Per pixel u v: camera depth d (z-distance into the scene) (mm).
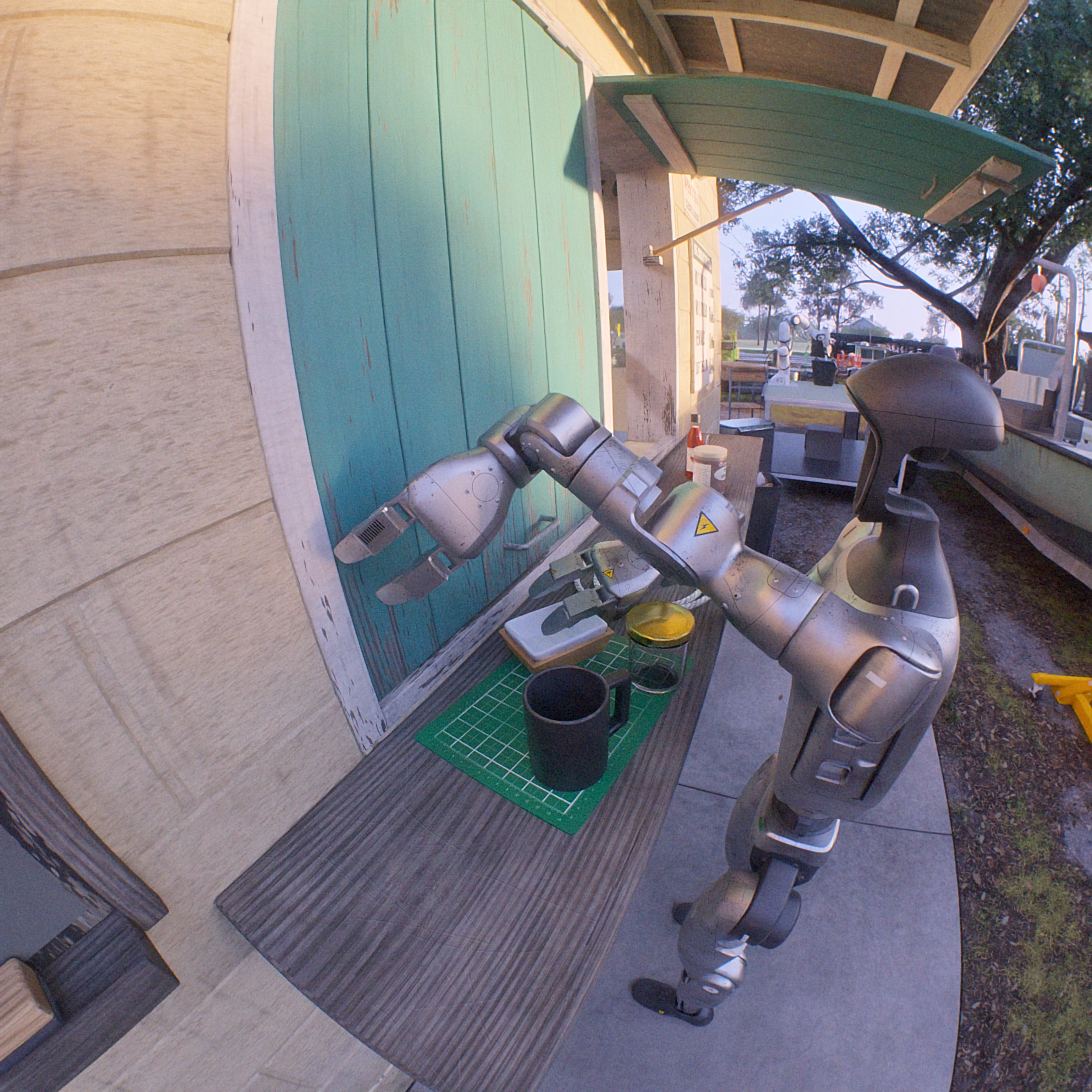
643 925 949
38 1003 87
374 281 413
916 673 239
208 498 296
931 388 264
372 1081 469
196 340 265
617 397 3167
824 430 3887
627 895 316
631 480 346
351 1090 419
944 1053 404
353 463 434
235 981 294
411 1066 188
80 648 216
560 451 362
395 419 476
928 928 728
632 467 351
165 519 267
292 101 272
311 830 376
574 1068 622
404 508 374
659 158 1182
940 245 8891
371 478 459
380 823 390
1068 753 1011
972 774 1117
